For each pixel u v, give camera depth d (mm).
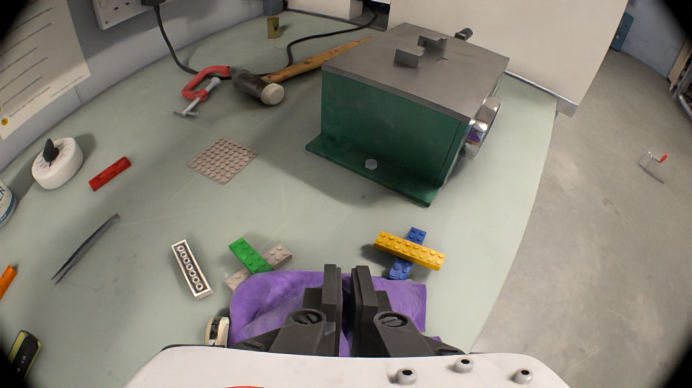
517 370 58
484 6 524
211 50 589
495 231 340
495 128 461
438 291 293
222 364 61
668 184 1759
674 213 1559
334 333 101
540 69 554
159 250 301
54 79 380
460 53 377
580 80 513
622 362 949
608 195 1616
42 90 368
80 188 344
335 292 114
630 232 1436
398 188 362
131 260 290
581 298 1184
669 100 3035
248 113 448
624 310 1125
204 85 498
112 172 353
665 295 1152
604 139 2006
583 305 1161
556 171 1708
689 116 2673
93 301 253
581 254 1339
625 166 1824
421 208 356
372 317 107
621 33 3654
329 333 99
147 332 244
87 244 285
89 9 362
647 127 2289
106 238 302
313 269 303
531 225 1443
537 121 488
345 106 358
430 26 624
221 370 59
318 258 310
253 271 277
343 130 388
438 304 284
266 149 402
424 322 269
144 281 277
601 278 1248
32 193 331
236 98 473
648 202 1607
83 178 355
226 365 61
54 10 302
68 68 395
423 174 368
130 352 228
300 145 409
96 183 339
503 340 1078
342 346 155
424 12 605
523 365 63
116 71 493
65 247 287
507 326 1116
